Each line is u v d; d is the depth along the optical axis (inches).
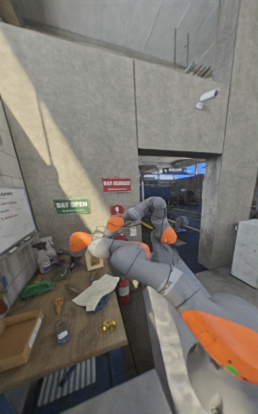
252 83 58.47
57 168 43.56
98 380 30.24
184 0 73.29
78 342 20.65
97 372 31.58
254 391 14.20
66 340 20.73
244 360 11.50
